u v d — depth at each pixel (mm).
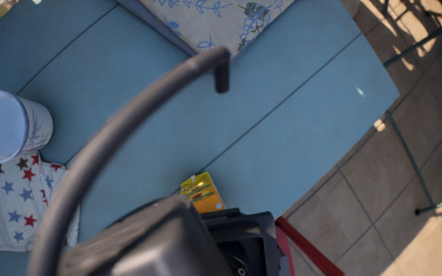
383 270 977
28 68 298
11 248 281
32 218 288
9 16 290
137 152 320
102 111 313
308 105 343
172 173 325
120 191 319
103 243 74
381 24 928
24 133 222
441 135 989
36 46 298
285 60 337
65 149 309
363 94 353
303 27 338
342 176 926
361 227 947
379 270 974
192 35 287
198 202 225
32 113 243
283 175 342
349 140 352
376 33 925
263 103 335
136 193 321
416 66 956
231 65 329
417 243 997
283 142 340
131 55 314
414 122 963
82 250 77
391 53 937
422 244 1002
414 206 981
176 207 80
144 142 320
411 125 961
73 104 308
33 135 243
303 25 338
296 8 336
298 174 345
